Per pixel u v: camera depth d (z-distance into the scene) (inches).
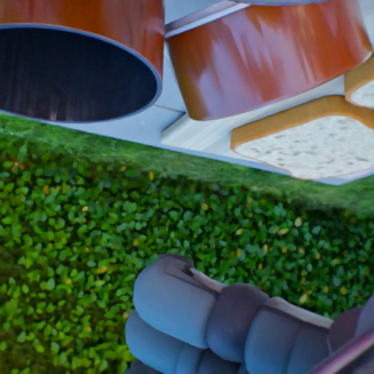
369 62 12.59
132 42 7.64
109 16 7.46
